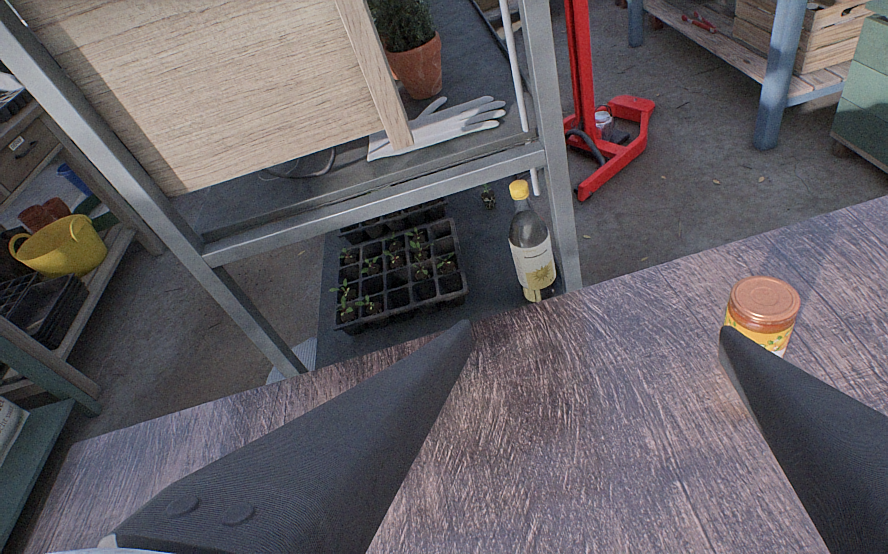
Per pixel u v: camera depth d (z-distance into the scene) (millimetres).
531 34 579
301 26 563
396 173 709
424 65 836
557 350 706
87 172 2354
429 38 829
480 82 881
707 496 529
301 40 573
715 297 702
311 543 73
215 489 78
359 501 87
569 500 561
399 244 1217
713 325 671
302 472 82
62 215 2784
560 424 627
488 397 681
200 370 1998
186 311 2300
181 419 795
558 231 789
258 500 75
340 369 784
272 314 2129
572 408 639
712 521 512
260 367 1925
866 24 1631
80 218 2450
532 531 548
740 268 726
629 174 2185
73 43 540
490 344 744
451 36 1084
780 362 119
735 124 2245
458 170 703
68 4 516
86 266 2358
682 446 571
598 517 542
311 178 788
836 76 1920
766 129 2000
